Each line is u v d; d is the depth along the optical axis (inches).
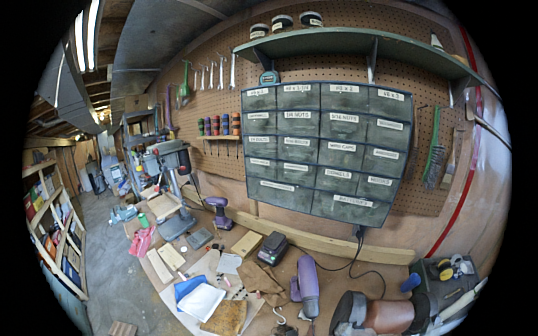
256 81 19.99
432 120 8.69
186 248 24.67
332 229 24.74
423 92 8.19
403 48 5.63
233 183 34.38
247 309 14.17
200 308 12.73
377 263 18.36
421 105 9.14
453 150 6.92
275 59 17.10
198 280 17.67
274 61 17.31
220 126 27.01
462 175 6.96
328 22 10.79
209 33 21.66
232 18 17.50
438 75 5.15
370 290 13.67
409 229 15.59
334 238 25.18
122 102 45.86
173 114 35.19
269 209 30.54
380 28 7.40
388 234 18.13
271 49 13.78
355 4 6.83
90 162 82.01
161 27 12.32
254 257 24.44
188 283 16.57
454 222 8.58
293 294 15.05
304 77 16.44
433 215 11.19
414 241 15.18
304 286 11.67
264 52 14.66
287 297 16.18
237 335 9.77
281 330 10.74
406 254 14.71
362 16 7.69
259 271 20.26
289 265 22.37
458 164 7.43
